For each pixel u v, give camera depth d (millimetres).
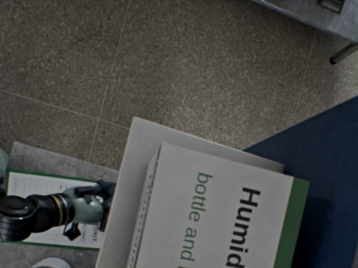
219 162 330
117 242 461
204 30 2064
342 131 391
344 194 360
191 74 2068
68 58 1913
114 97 1983
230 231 337
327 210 382
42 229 612
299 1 1898
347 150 373
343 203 358
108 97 1976
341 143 387
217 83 2106
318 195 406
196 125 2097
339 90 2286
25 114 1887
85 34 1922
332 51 2255
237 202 337
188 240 329
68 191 660
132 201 462
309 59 2224
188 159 323
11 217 546
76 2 1899
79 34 1915
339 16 1957
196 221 329
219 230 335
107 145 1994
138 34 1984
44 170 1118
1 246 1107
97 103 1965
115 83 1978
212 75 2096
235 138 2157
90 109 1959
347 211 349
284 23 2169
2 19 1830
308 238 404
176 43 2035
